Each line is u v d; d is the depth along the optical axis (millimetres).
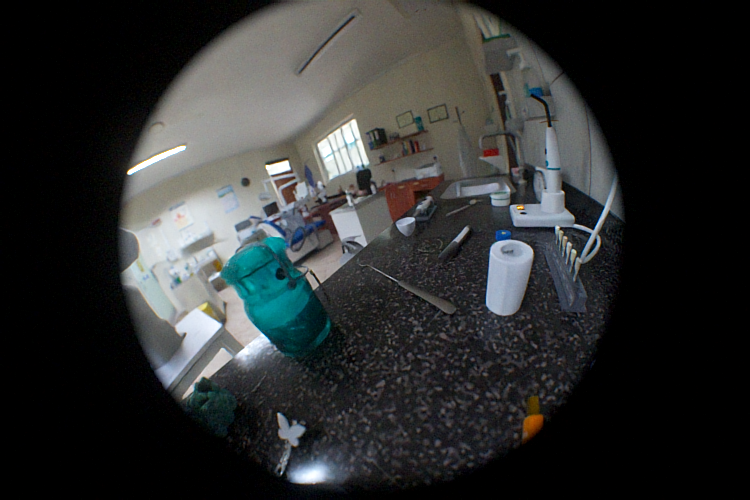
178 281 1350
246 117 2042
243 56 868
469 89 1679
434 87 1940
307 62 1386
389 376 131
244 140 2787
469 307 172
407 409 97
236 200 3354
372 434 83
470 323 153
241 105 1669
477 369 107
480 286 193
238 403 112
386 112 2615
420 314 191
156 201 1823
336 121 3315
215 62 716
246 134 2595
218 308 1749
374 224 1741
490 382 92
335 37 1095
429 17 928
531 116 254
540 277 156
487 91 1341
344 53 1477
